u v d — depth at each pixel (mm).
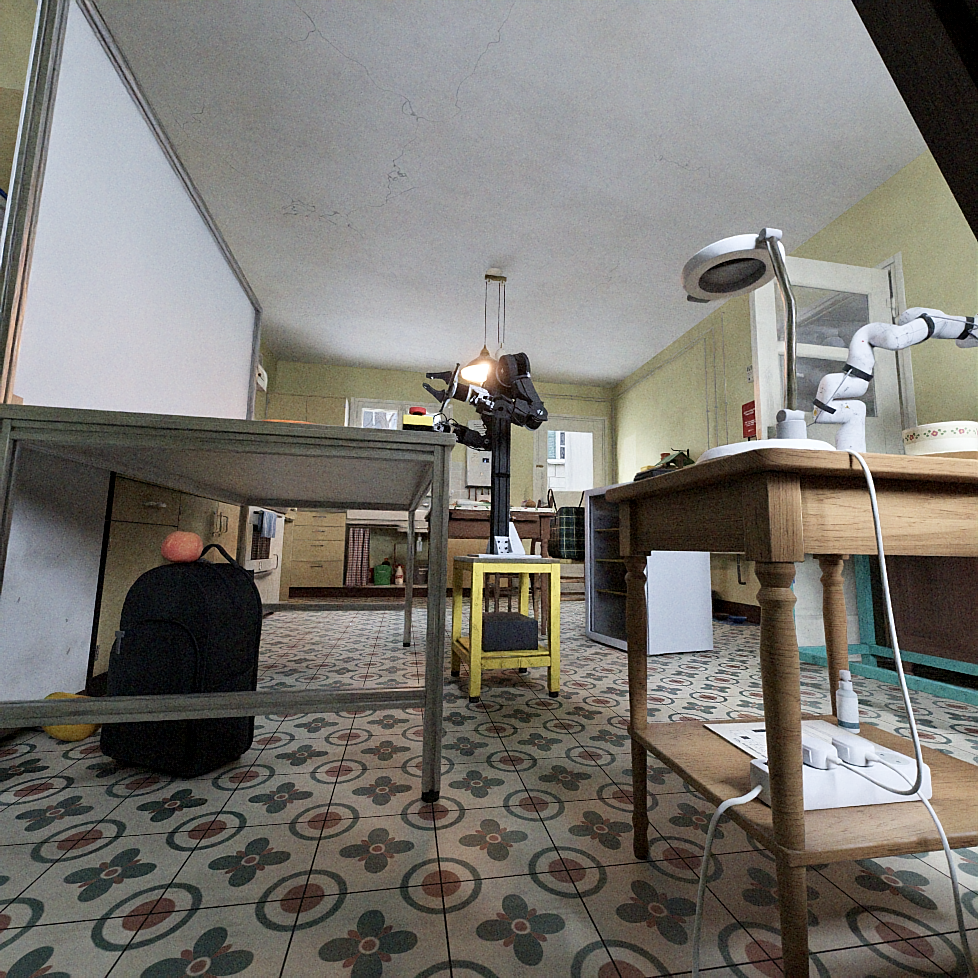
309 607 2365
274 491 2024
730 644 2657
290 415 5013
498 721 1410
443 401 1639
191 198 1680
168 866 753
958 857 812
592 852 808
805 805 562
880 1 349
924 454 622
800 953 480
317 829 858
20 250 912
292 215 2990
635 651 826
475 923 650
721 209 2868
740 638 2848
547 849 813
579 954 604
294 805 936
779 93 2138
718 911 680
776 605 519
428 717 973
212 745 1035
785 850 490
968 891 730
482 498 5164
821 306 3006
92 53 1135
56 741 1213
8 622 1092
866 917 674
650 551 845
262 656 2169
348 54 2003
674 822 902
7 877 722
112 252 1247
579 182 2678
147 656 1048
